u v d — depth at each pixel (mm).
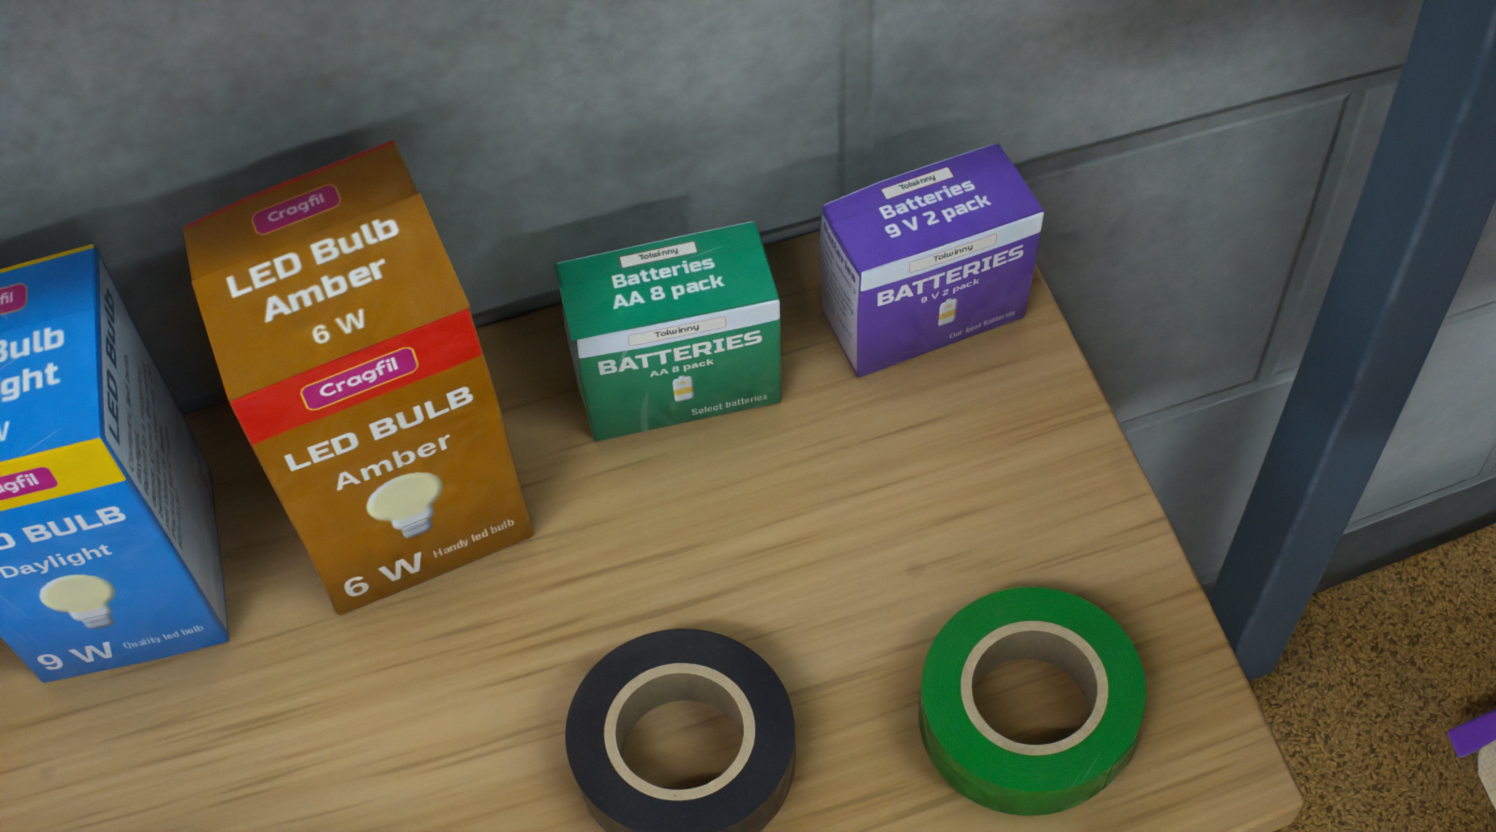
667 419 551
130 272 505
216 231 455
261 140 481
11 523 440
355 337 433
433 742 501
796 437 552
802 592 523
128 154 468
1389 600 927
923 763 492
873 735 497
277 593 529
